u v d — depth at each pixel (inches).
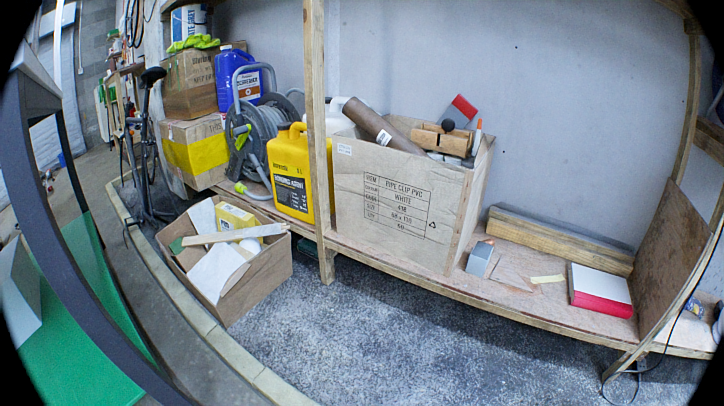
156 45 36.79
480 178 23.81
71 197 56.72
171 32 34.48
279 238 35.24
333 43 34.15
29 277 13.48
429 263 26.34
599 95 19.89
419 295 34.36
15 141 3.50
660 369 15.28
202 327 26.09
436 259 25.66
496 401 20.78
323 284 35.93
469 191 20.95
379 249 29.29
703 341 8.56
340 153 26.59
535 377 22.22
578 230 26.62
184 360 24.24
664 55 12.25
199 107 37.91
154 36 36.23
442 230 23.92
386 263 28.08
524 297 22.85
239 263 30.61
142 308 29.29
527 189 29.14
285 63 39.92
